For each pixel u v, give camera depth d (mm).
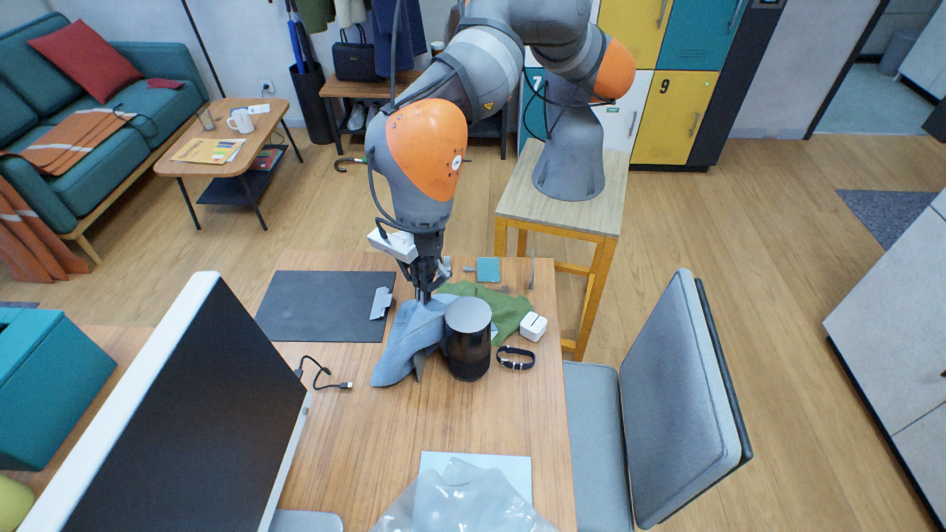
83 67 2472
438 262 805
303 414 763
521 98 2538
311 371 970
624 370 1208
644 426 999
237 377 594
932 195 2621
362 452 847
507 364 966
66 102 2518
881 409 1578
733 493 1493
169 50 2712
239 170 2125
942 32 3304
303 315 1073
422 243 767
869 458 1571
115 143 2285
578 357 1764
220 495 554
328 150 3000
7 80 2267
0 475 473
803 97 2871
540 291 1128
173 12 2705
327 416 898
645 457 970
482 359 894
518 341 1022
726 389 788
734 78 2328
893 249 1554
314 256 1219
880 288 1601
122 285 2156
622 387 1209
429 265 806
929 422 1404
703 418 762
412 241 763
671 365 914
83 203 2095
